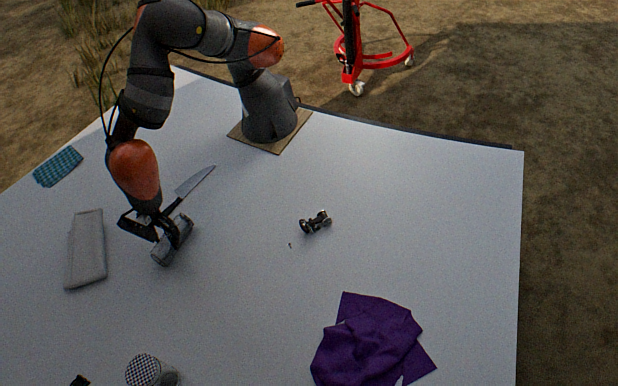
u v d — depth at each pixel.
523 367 1.095
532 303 1.411
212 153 0.913
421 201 1.031
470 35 3.986
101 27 2.218
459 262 0.859
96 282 0.338
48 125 1.048
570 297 1.465
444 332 0.656
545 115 2.882
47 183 0.428
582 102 3.144
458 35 3.933
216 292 0.520
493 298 0.773
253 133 1.021
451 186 1.117
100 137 0.695
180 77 1.175
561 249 1.738
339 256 0.773
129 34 2.264
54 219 0.374
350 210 0.926
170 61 2.252
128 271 0.418
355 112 2.444
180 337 0.369
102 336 0.257
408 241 0.884
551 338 1.246
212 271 0.565
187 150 0.871
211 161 0.882
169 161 0.793
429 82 3.010
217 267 0.583
